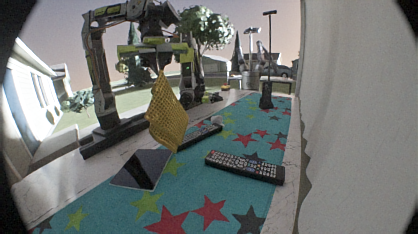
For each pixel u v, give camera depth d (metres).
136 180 0.260
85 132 2.356
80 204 0.177
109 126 0.416
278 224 0.167
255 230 0.164
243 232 0.163
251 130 0.466
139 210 0.196
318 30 0.318
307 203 0.159
